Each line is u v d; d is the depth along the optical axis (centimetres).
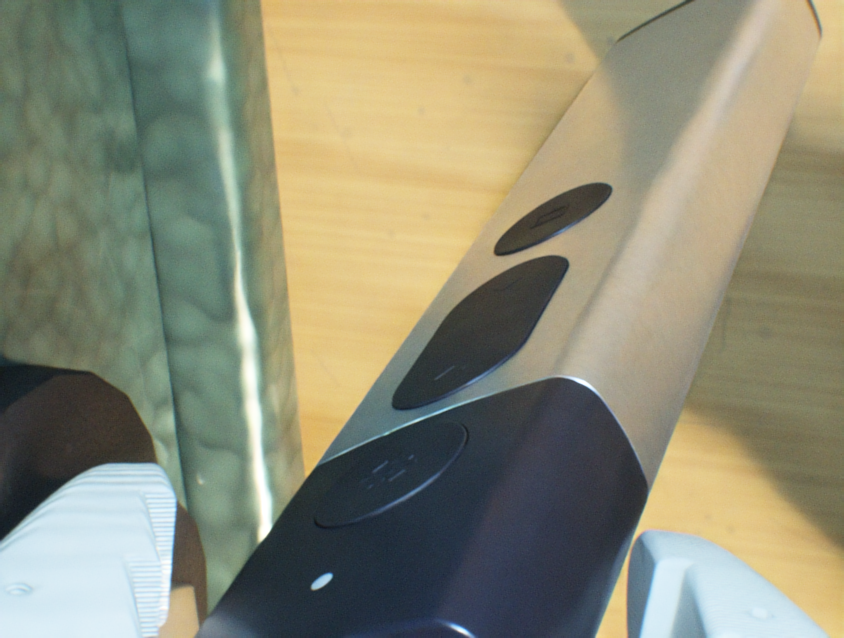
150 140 22.4
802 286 22.8
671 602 11.8
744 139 16.6
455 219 24.0
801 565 24.8
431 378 13.0
